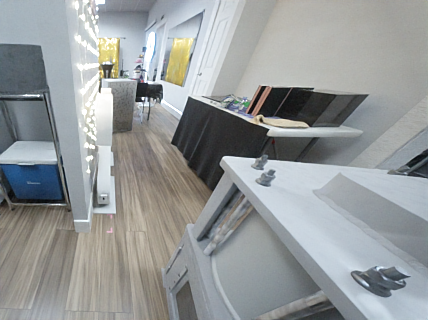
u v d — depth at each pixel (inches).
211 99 66.07
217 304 17.15
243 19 60.73
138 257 38.81
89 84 41.32
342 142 40.92
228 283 16.88
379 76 35.49
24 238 42.96
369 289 7.32
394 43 33.68
